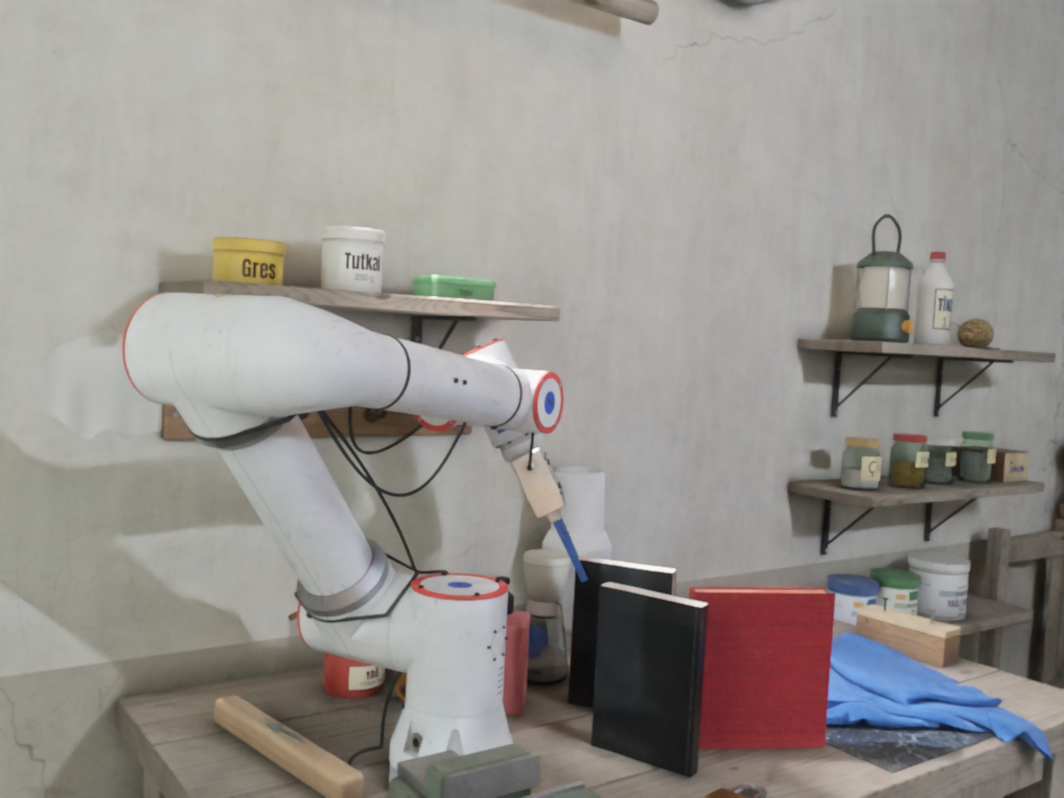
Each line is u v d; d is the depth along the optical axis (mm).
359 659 1222
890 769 1254
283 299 943
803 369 2156
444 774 876
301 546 1118
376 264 1392
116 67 1303
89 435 1320
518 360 1715
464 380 1092
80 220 1293
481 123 1634
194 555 1415
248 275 1283
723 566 2059
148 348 964
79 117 1282
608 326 1827
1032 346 2705
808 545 2215
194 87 1363
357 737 1272
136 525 1365
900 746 1330
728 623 1283
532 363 1733
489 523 1707
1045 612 2866
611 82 1785
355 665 1400
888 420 2351
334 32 1474
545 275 1734
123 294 1331
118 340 1331
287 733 1187
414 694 1162
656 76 1845
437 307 1384
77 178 1287
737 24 1956
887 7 2224
